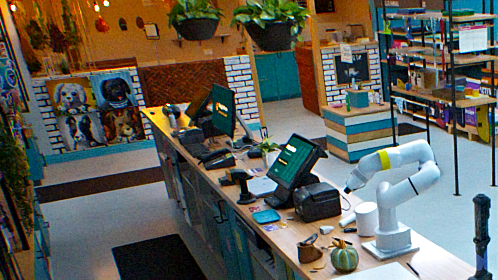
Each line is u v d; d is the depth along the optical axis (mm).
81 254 5291
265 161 3951
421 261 2549
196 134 4671
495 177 6656
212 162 4023
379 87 10250
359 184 2508
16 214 3075
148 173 7525
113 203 6531
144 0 10484
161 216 6074
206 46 11219
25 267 3624
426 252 2629
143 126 8631
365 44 9798
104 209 6364
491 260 4748
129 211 6264
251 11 3317
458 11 5624
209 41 11216
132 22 10504
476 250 2283
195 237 5513
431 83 6683
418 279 2371
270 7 3210
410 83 6320
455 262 2523
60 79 7928
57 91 7955
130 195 6757
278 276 3177
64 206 6525
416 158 2498
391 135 7573
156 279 4730
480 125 6348
